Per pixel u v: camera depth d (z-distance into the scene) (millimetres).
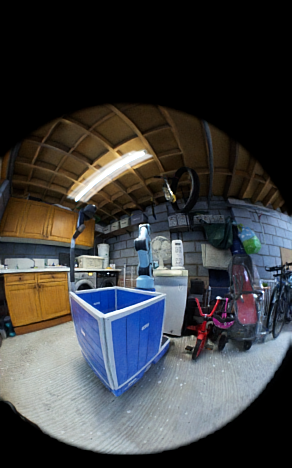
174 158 639
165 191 979
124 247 2465
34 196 932
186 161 569
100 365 376
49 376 389
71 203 1665
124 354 369
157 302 539
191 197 677
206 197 1229
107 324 304
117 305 996
